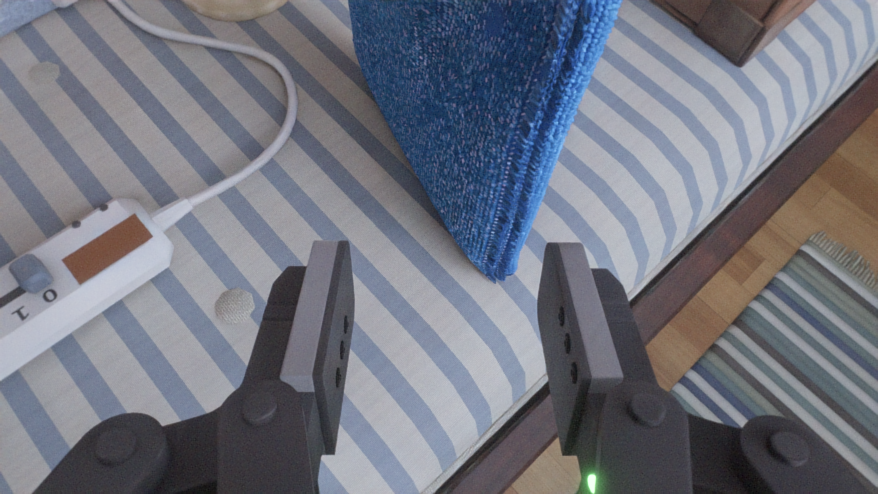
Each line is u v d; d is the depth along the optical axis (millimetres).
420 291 333
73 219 339
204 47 397
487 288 336
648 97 398
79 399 299
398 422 308
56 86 385
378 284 334
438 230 349
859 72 490
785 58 427
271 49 400
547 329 125
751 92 412
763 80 417
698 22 418
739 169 412
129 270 305
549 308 123
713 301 909
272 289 116
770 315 898
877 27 471
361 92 389
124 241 306
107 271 300
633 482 81
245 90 384
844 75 469
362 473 299
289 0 420
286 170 361
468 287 335
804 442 85
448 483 495
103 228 309
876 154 1046
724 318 898
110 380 304
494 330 330
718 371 856
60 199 344
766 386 851
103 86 381
